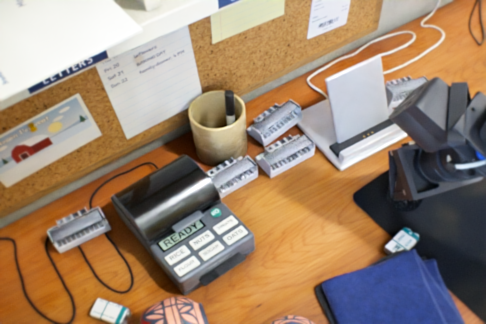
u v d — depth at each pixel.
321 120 0.931
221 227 0.762
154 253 0.748
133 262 0.799
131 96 0.772
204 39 0.774
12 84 0.350
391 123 0.916
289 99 0.914
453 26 1.081
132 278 0.780
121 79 0.737
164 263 0.736
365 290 0.747
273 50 0.883
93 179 0.889
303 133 0.930
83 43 0.371
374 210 0.836
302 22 0.872
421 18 1.095
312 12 0.866
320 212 0.841
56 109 0.707
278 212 0.843
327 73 1.009
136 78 0.752
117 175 0.885
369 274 0.759
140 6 0.406
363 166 0.888
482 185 0.856
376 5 0.957
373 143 0.885
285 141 0.887
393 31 1.073
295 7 0.835
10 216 0.834
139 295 0.769
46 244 0.815
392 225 0.820
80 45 0.370
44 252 0.810
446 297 0.741
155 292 0.771
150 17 0.398
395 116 0.613
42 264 0.799
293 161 0.879
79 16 0.388
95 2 0.397
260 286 0.773
